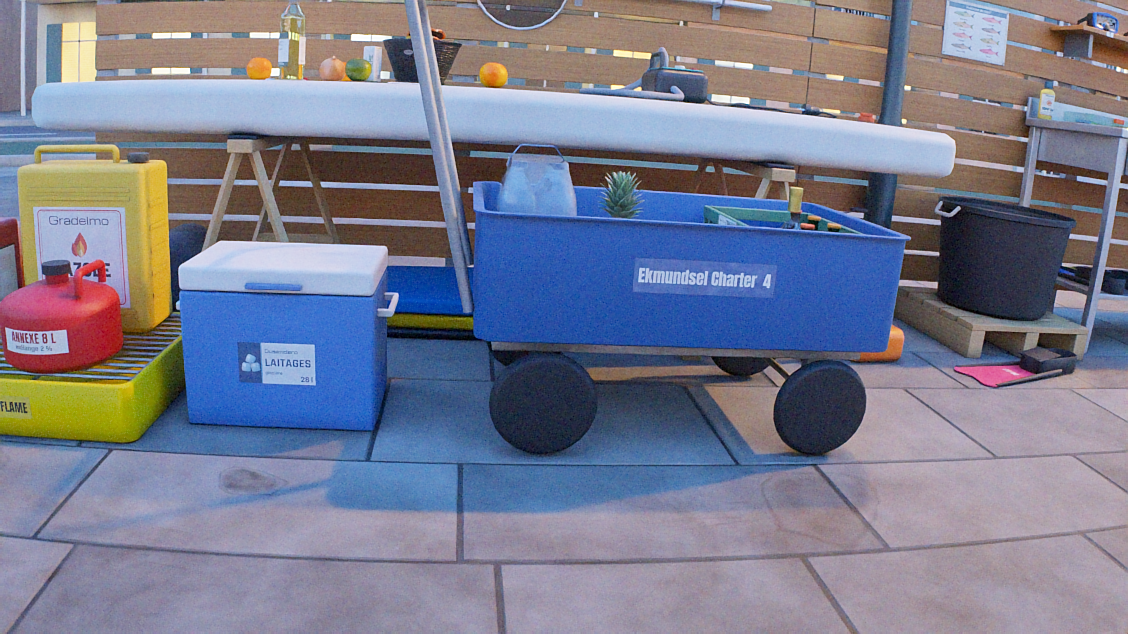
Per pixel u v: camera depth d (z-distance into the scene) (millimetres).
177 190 2740
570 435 1620
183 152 2705
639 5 2755
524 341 1558
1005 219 2503
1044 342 2771
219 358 1601
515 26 2728
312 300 1591
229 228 2804
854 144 2240
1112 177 2533
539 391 1585
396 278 2647
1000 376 2344
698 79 2316
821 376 1652
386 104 1987
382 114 1993
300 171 2780
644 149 2127
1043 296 2601
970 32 2907
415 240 2902
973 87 2981
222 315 1576
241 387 1624
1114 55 3009
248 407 1638
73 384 1463
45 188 1678
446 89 2015
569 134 2071
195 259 1598
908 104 2971
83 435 1492
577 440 1628
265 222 2705
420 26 1409
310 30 2645
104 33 2544
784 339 1623
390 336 2335
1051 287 2615
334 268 1596
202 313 1570
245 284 1553
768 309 1600
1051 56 2979
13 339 1466
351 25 2659
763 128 2158
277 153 2752
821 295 1605
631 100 2097
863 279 1607
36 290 1510
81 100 1998
